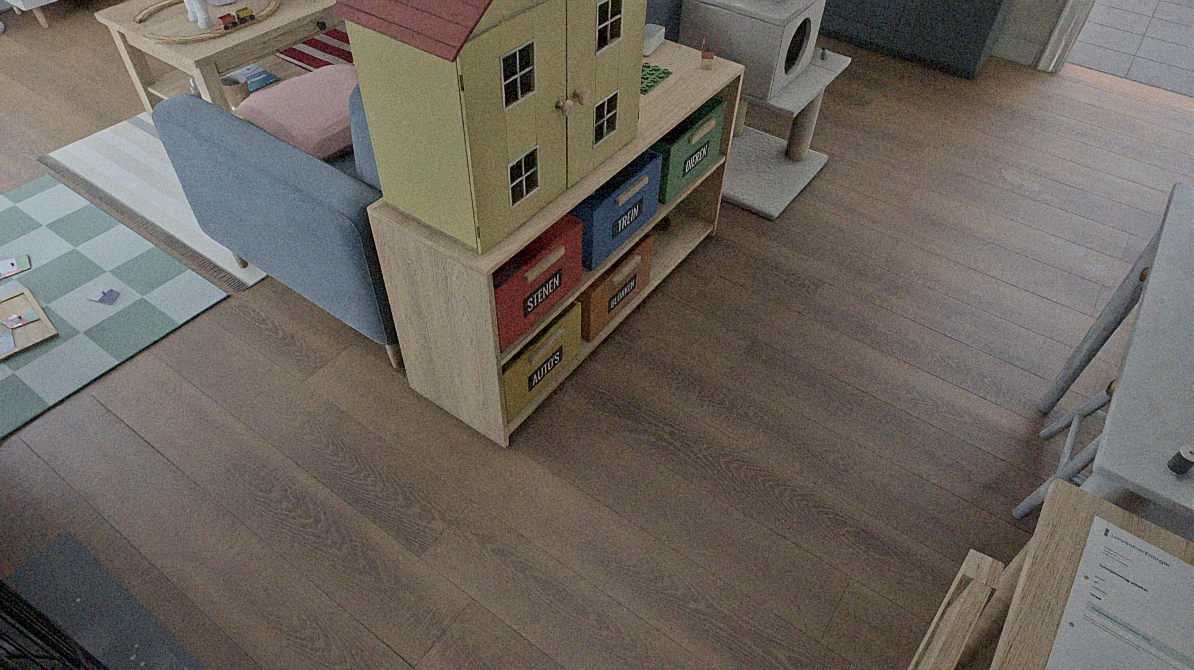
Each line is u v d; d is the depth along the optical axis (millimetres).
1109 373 2263
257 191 1906
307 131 2083
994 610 1244
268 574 1737
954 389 2199
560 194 1732
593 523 1855
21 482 1885
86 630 1631
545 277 1809
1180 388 1244
